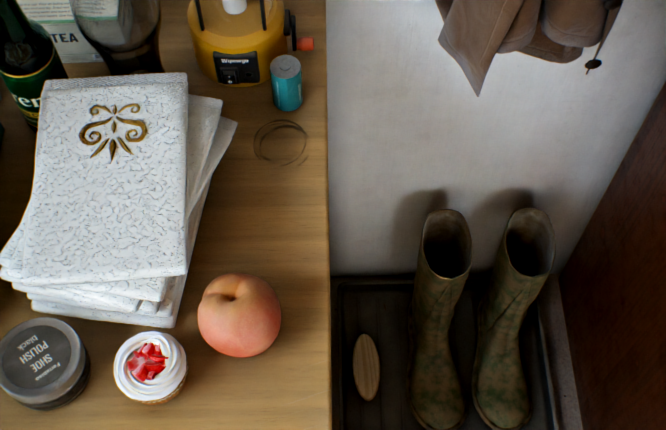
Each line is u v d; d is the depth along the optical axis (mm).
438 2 997
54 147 786
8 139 927
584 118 1311
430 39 1143
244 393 786
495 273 1520
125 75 833
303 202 890
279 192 896
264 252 860
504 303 1520
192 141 810
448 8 998
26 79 837
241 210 885
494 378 1622
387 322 1741
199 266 851
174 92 820
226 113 948
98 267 724
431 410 1598
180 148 787
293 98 930
